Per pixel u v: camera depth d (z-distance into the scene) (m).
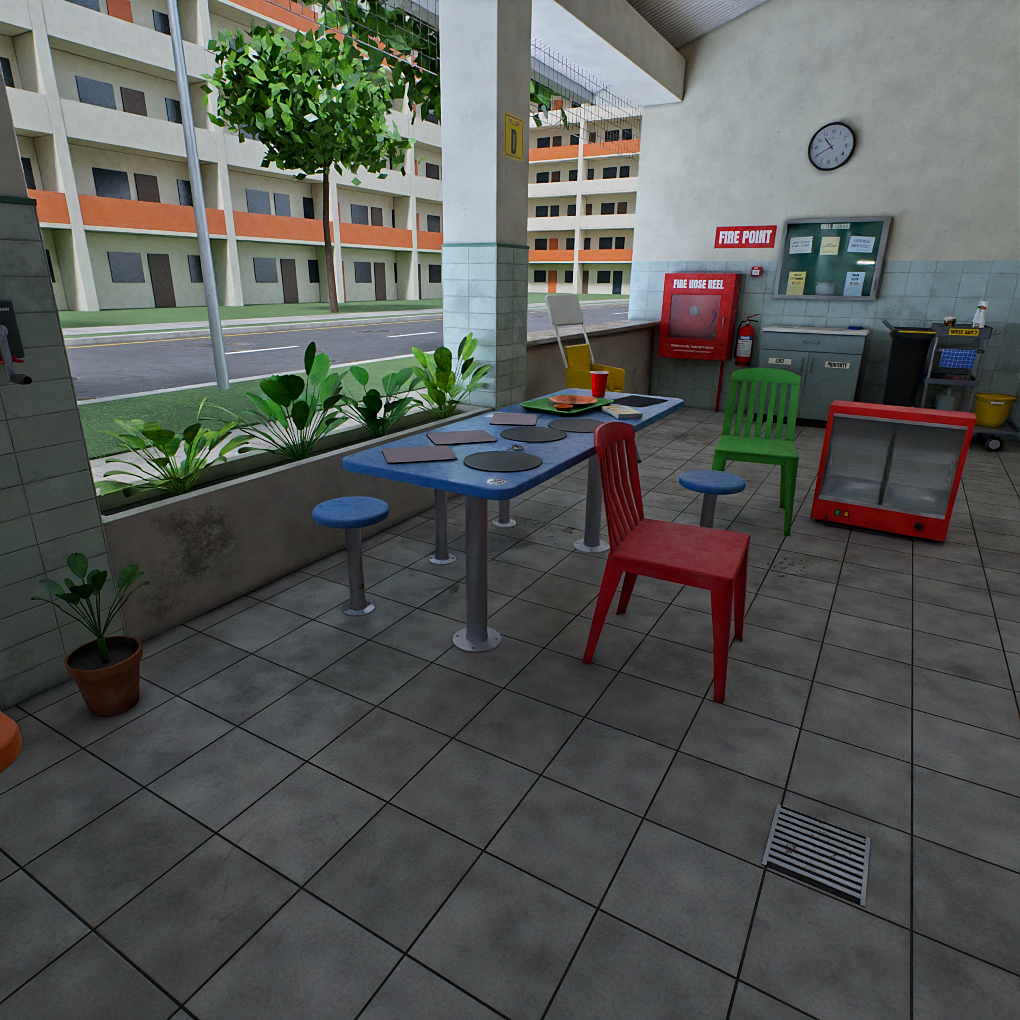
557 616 2.692
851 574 3.111
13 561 2.018
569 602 2.809
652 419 2.857
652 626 2.622
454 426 2.617
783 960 1.338
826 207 5.993
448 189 4.066
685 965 1.326
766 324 6.527
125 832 1.626
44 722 2.021
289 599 2.807
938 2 5.220
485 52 3.705
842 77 5.664
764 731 2.018
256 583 2.882
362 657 2.386
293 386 2.907
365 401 3.561
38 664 2.136
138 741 1.943
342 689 2.199
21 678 2.099
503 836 1.627
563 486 4.381
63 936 1.369
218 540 2.671
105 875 1.509
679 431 6.016
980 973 1.317
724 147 6.272
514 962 1.328
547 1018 1.228
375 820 1.671
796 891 1.490
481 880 1.508
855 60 5.587
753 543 3.465
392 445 2.310
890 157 5.653
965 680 2.290
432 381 4.117
